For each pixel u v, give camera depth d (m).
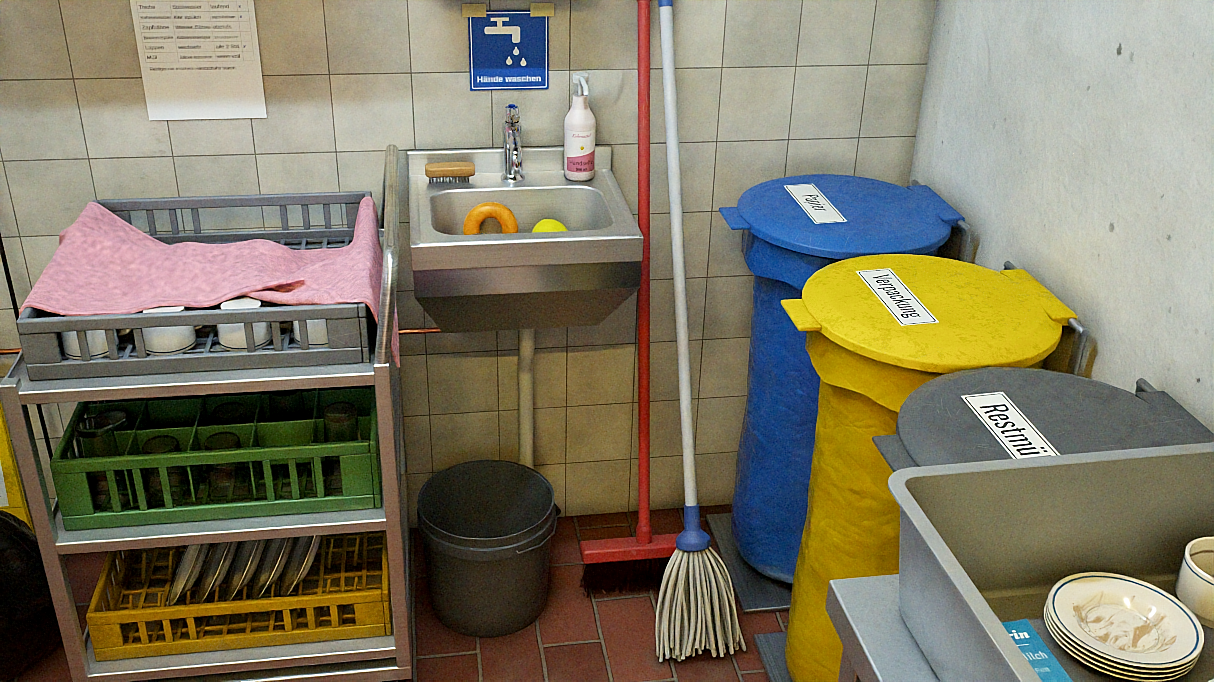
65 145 2.146
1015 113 2.004
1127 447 1.464
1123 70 1.693
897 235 2.078
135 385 1.725
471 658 2.295
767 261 2.152
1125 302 1.718
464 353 2.477
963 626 1.005
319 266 1.920
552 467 2.647
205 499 1.921
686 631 2.274
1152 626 1.123
